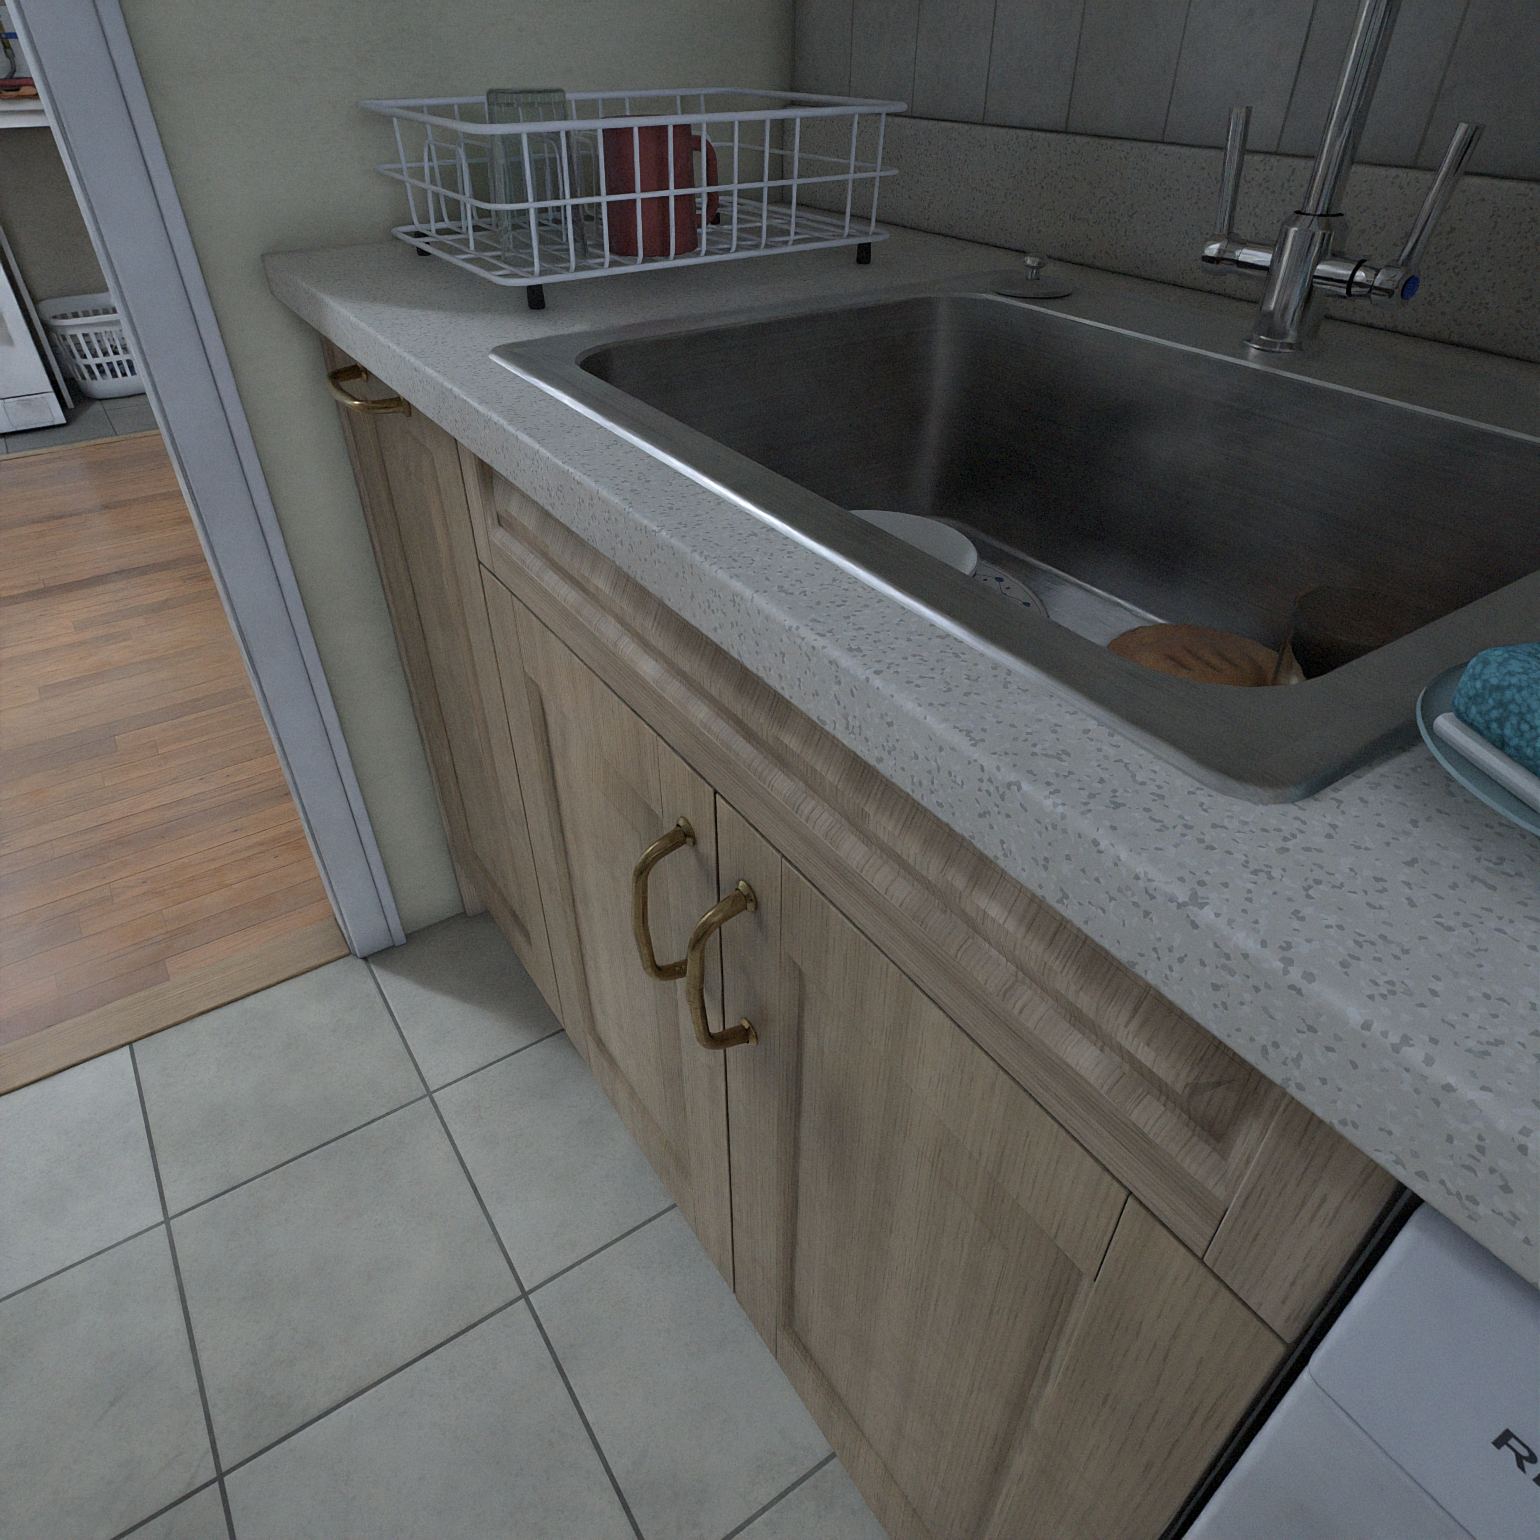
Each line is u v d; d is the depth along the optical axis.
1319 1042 0.248
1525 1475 0.269
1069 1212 0.440
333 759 1.297
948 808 0.344
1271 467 0.678
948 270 0.926
